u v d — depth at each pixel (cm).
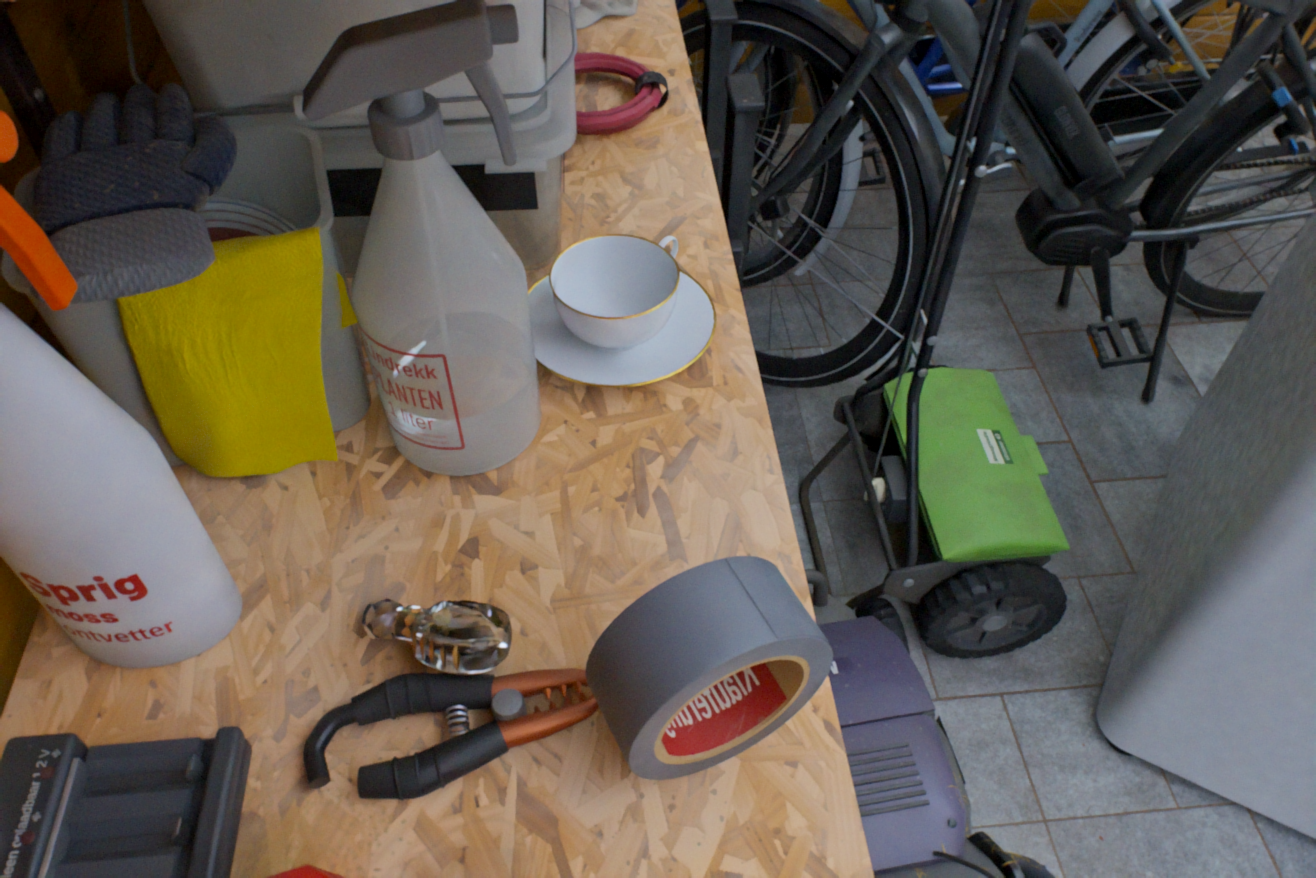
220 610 53.7
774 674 49.8
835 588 170.7
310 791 49.6
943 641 155.7
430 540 59.5
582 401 67.0
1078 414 197.0
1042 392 200.9
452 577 57.8
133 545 46.9
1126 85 202.4
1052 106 159.1
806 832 48.3
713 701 50.9
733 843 48.0
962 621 154.6
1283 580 113.3
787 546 59.3
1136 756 151.3
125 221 50.3
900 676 128.4
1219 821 144.9
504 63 63.7
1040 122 166.6
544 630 55.6
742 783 49.9
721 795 49.5
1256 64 227.0
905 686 127.3
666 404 66.8
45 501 43.4
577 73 92.5
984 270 225.8
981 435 158.5
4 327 39.4
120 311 52.3
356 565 58.4
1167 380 203.1
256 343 55.7
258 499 61.5
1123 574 172.7
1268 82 162.8
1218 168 185.6
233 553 58.9
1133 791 147.7
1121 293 220.6
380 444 64.5
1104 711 149.5
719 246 77.7
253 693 53.1
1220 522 123.3
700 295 71.7
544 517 60.7
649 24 101.0
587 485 62.3
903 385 167.0
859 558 174.7
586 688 53.3
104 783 48.2
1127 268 226.3
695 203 81.4
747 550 59.1
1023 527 147.0
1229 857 141.5
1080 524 179.6
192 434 59.3
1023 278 224.0
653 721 43.2
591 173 84.1
